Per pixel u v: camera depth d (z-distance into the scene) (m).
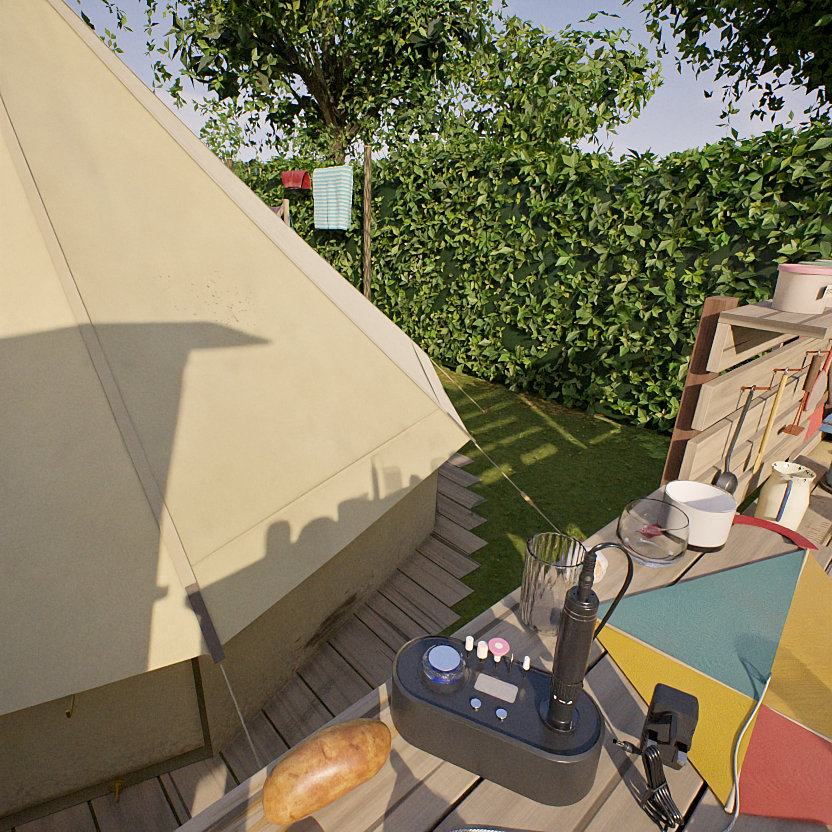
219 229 1.877
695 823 0.415
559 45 3.608
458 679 0.469
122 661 1.032
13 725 1.095
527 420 3.682
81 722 1.159
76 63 1.829
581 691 0.461
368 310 2.823
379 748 0.414
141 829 1.197
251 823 0.402
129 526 1.136
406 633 1.782
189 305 1.595
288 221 6.023
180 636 1.079
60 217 1.441
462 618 1.863
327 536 1.437
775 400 1.185
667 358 3.386
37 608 1.026
